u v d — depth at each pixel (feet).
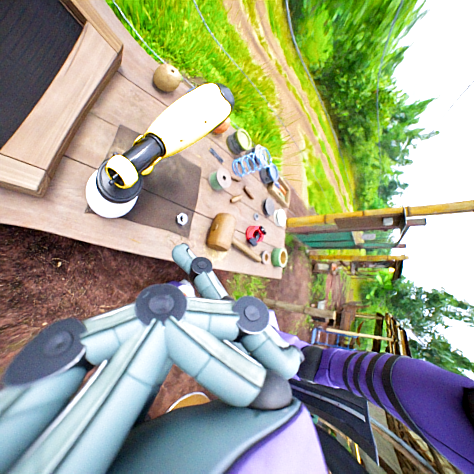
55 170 0.800
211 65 5.684
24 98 0.682
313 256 12.148
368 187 52.564
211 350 0.167
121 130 1.136
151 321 0.167
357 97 24.001
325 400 1.397
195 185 1.711
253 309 0.215
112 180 0.672
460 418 0.515
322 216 4.954
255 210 2.521
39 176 0.658
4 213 0.669
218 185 1.819
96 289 2.854
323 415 1.369
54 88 0.704
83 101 0.787
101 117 1.004
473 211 2.664
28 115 0.682
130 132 1.195
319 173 17.181
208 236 1.715
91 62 0.816
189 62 4.520
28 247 2.036
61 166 0.837
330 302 18.532
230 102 0.866
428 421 0.549
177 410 0.173
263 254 2.513
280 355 0.182
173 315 0.180
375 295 50.287
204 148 1.813
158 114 1.382
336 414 1.260
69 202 0.890
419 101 68.016
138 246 1.265
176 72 1.263
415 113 76.151
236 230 2.196
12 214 0.683
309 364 1.308
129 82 1.134
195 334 0.175
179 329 0.168
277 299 8.323
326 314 5.407
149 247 1.333
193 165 1.693
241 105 6.780
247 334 0.196
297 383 1.715
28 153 0.634
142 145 0.703
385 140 100.617
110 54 0.888
